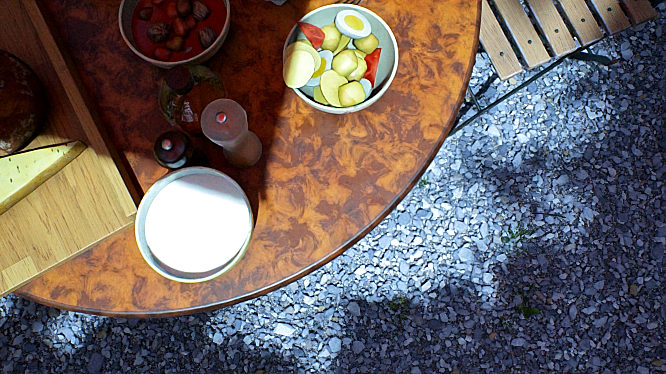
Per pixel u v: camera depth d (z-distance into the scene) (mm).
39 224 817
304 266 810
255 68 876
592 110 1608
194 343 1504
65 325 1515
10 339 1515
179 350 1500
